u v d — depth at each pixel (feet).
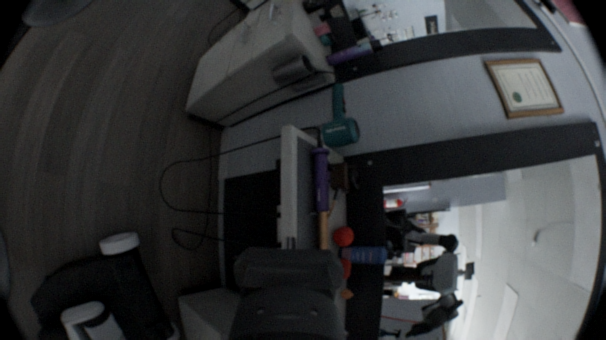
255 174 3.196
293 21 1.763
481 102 1.489
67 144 1.391
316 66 2.249
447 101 1.754
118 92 2.133
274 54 2.011
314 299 0.383
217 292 2.958
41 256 0.760
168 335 1.779
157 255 2.566
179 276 2.817
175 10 2.860
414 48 1.937
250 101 3.037
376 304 1.806
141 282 1.797
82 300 0.981
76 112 1.486
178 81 3.199
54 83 1.001
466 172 1.512
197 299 2.519
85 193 1.655
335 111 2.070
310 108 2.875
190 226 3.244
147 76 2.596
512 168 1.180
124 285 1.569
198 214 3.436
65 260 1.134
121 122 2.237
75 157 1.526
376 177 2.090
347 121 1.880
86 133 1.686
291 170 1.405
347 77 2.477
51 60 0.806
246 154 3.558
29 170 0.763
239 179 3.423
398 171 1.955
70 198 1.414
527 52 0.945
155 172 2.782
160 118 2.896
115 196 2.108
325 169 1.531
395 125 2.117
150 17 2.369
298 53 2.011
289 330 0.282
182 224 3.109
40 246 0.788
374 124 2.274
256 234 2.991
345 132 1.885
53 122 1.124
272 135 3.241
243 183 3.341
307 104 2.920
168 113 3.039
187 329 2.219
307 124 2.860
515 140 1.165
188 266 3.026
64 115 1.293
